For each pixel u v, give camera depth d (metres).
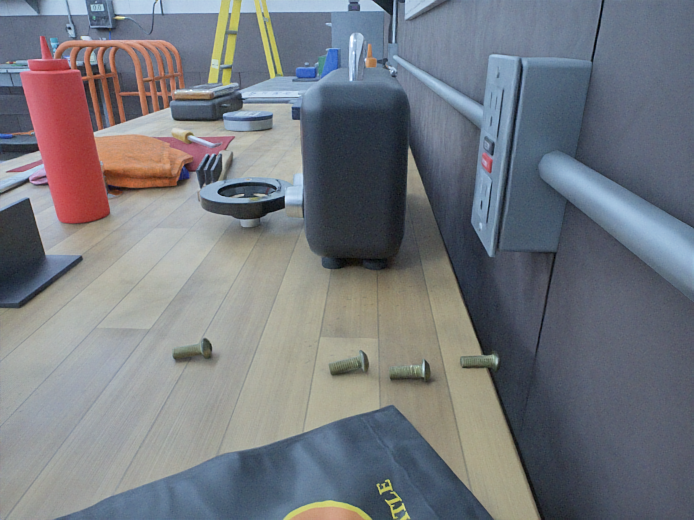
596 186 0.205
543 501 0.303
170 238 0.496
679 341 0.174
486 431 0.249
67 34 4.742
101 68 4.475
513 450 0.237
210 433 0.249
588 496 0.242
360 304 0.370
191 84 4.877
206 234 0.506
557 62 0.248
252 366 0.300
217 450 0.238
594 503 0.235
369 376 0.290
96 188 0.538
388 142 0.365
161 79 4.248
